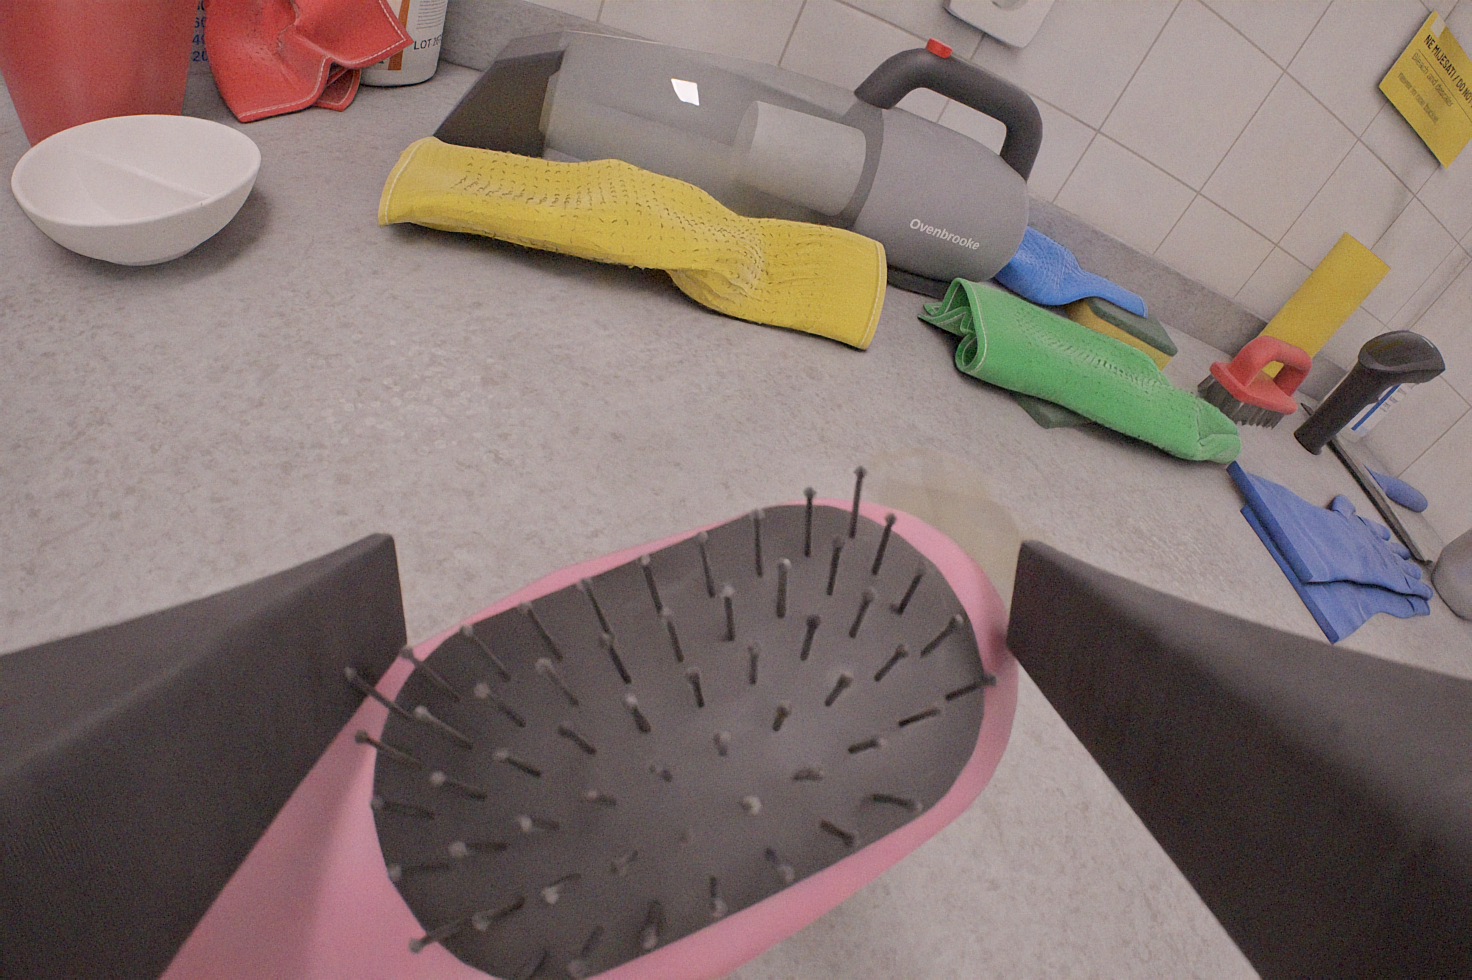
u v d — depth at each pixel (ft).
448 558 0.630
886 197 1.282
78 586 0.439
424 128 1.223
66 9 0.582
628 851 0.259
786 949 0.495
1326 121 1.879
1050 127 1.885
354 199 0.971
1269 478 1.712
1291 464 1.897
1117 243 2.094
